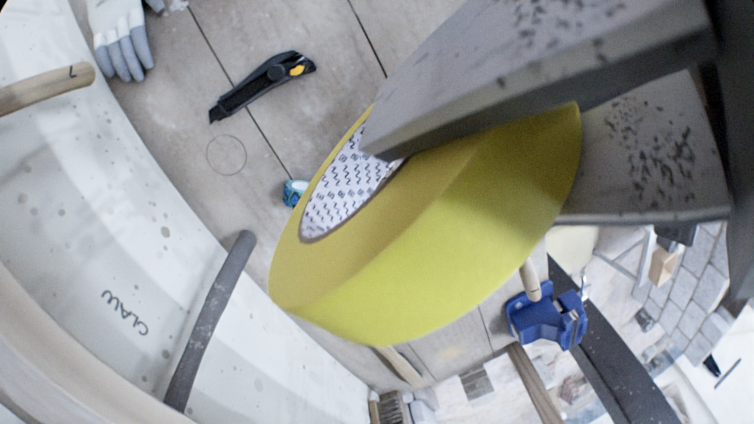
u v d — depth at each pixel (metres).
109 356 0.184
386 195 0.059
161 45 0.278
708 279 1.254
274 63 0.317
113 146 0.279
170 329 0.276
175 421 0.073
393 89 0.056
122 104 0.303
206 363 0.303
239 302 0.431
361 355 0.656
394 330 0.061
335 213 0.124
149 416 0.065
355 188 0.135
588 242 1.609
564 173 0.050
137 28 0.239
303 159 0.402
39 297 0.134
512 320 0.630
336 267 0.058
